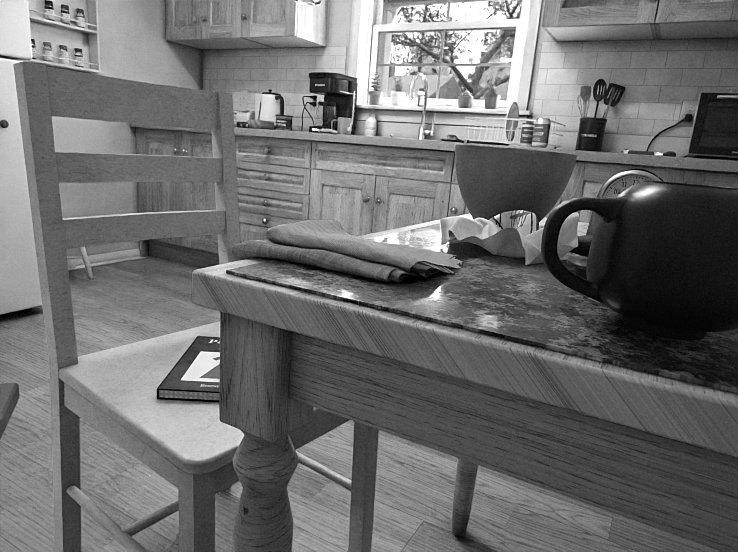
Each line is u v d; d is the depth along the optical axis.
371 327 0.378
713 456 0.322
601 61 2.632
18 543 1.137
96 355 0.991
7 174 2.251
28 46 2.230
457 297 0.427
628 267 0.346
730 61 2.384
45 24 2.913
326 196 2.873
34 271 2.422
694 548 1.279
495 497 1.413
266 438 0.474
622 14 2.275
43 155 0.872
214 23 3.357
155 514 0.952
